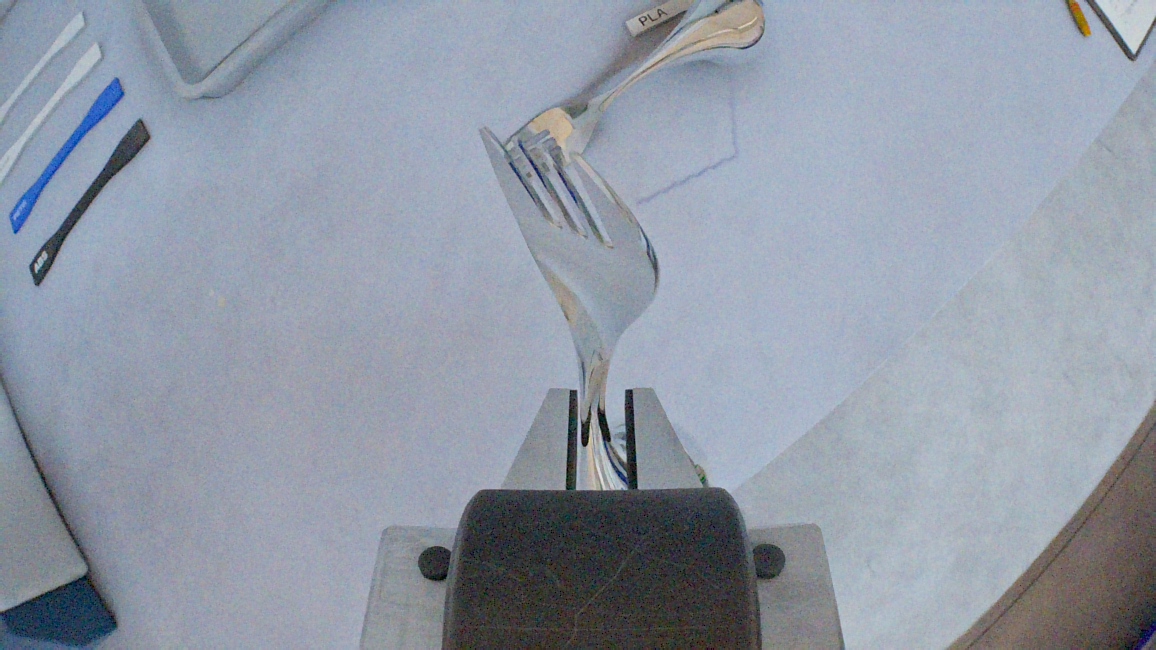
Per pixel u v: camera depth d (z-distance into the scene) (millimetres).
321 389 335
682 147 339
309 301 336
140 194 340
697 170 339
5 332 336
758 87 341
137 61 344
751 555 76
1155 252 1140
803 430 333
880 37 342
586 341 138
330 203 339
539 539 78
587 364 142
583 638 68
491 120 340
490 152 105
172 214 339
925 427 1127
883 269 336
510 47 342
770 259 337
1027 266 1139
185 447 333
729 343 335
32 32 347
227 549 331
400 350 335
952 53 342
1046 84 341
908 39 342
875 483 1123
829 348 335
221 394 335
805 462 1126
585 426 153
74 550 320
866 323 335
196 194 339
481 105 340
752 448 333
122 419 334
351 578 330
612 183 338
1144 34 340
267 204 339
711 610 70
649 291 117
